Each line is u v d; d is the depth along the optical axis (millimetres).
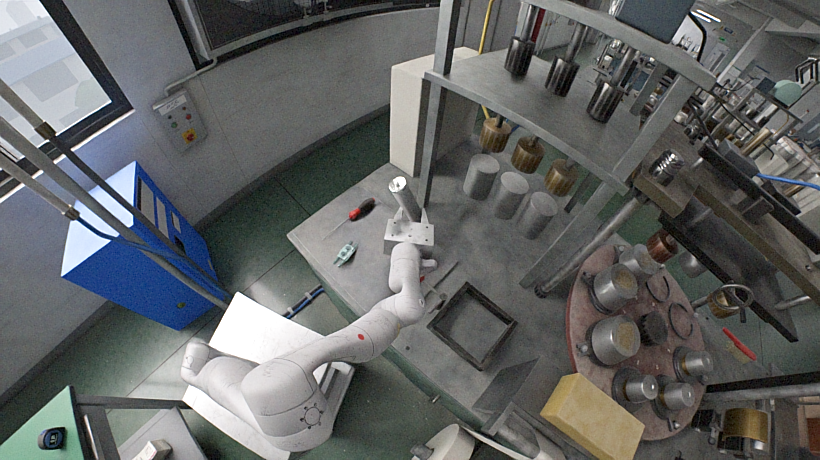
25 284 748
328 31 1591
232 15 931
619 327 566
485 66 622
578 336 660
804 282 258
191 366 426
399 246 645
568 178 685
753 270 416
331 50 1735
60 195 786
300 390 239
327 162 2258
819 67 2526
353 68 2020
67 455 350
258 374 240
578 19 279
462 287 790
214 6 835
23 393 822
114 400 612
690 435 505
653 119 297
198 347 453
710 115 1581
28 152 258
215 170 1629
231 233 1808
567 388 400
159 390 1107
